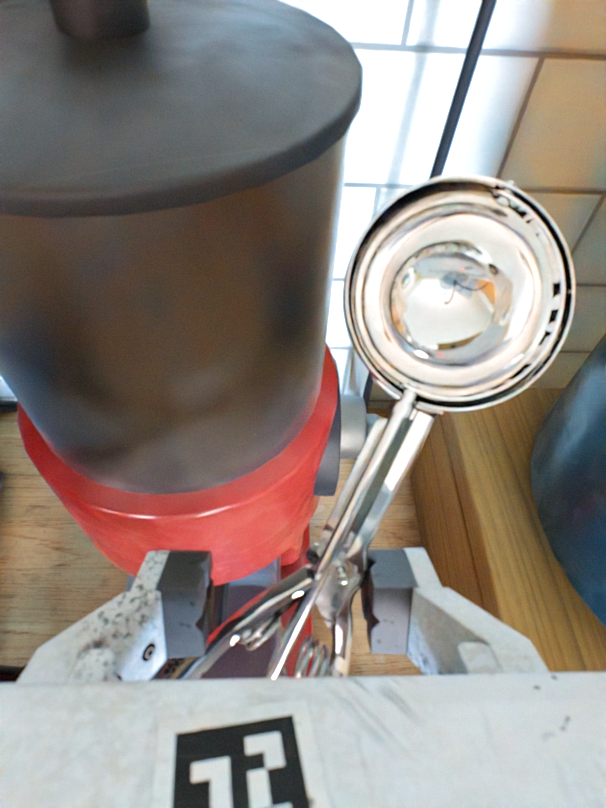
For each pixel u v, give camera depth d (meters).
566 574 0.282
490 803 0.057
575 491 0.266
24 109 0.099
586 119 0.299
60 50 0.112
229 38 0.123
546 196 0.339
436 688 0.072
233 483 0.190
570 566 0.277
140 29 0.119
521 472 0.339
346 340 0.444
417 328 0.133
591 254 0.377
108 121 0.099
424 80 0.280
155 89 0.106
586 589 0.270
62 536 0.430
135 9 0.115
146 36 0.118
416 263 0.130
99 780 0.059
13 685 0.073
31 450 0.198
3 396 0.495
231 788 0.058
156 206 0.095
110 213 0.093
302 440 0.205
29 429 0.202
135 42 0.116
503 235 0.120
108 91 0.104
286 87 0.114
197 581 0.109
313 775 0.060
